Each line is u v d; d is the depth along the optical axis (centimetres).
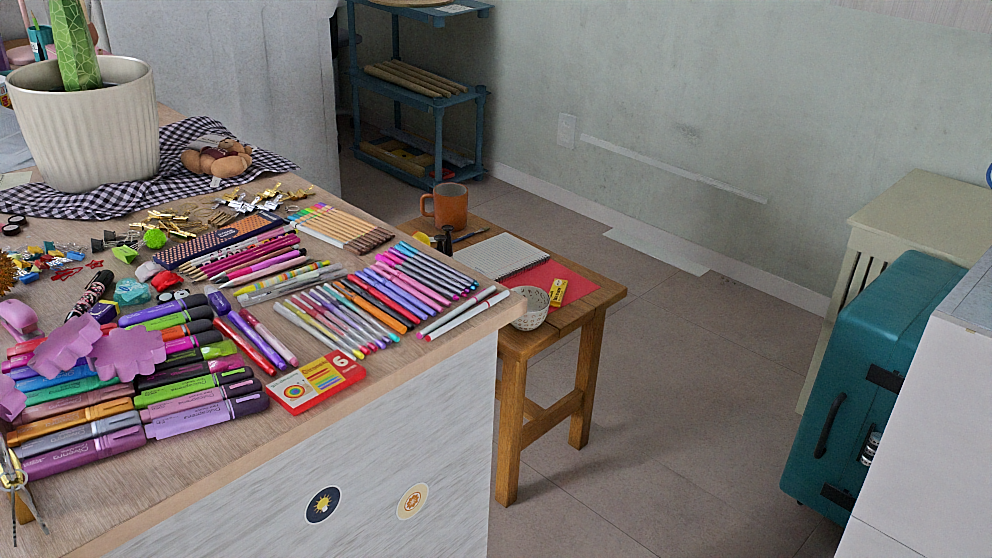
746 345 224.8
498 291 104.2
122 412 79.9
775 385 209.4
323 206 122.3
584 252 268.3
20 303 91.1
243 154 132.0
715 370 214.1
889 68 201.3
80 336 81.5
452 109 323.8
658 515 169.2
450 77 317.8
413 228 182.7
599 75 265.8
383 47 340.8
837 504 154.5
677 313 237.8
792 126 224.8
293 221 117.6
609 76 263.1
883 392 140.3
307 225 116.8
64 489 72.1
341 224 117.4
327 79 241.5
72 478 73.2
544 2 271.1
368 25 342.6
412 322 97.3
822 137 219.8
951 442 82.4
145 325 92.1
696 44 236.7
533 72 285.9
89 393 81.7
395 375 89.1
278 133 243.1
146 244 109.4
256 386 83.7
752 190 240.9
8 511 69.6
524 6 277.9
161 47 216.2
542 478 177.3
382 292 101.9
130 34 211.0
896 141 206.4
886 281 150.1
